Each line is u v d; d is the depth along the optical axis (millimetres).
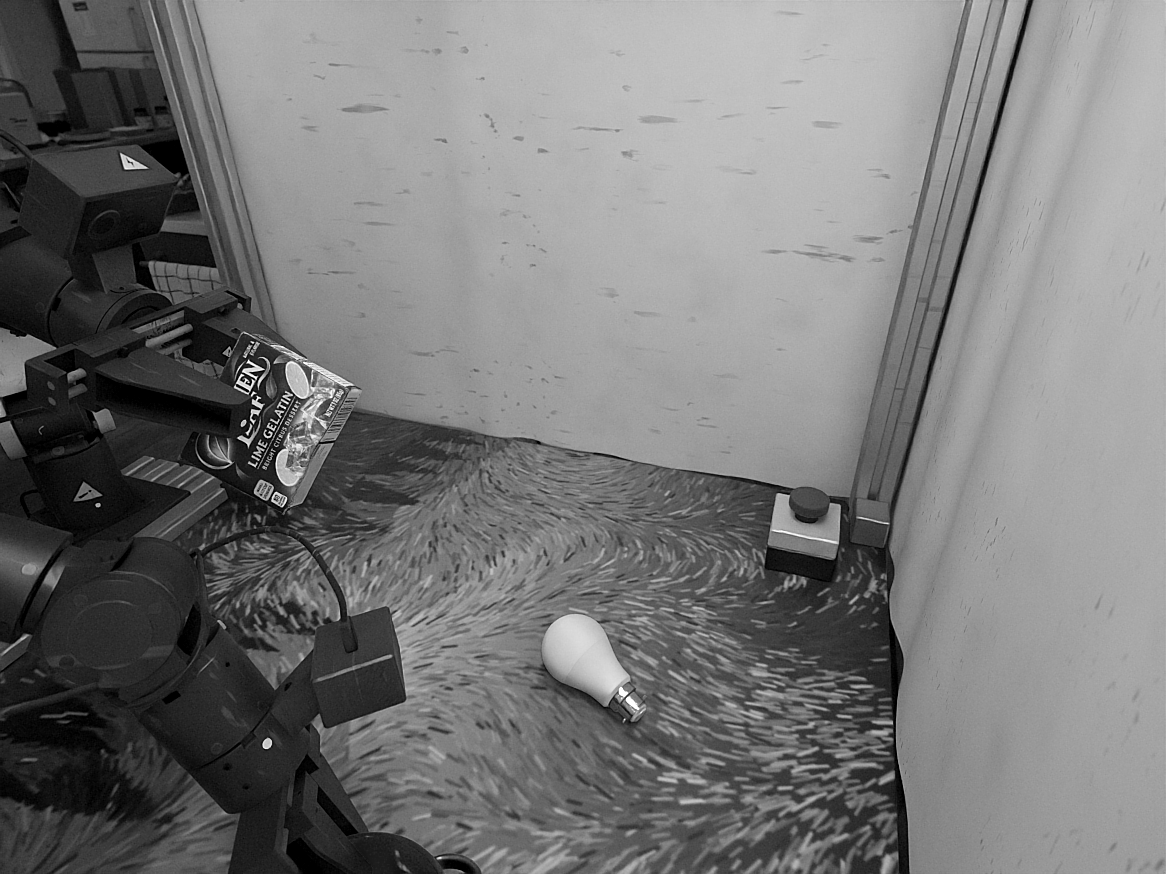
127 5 4978
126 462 2558
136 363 387
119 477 740
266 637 659
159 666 349
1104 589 263
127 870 479
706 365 815
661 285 782
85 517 717
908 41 599
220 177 872
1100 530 280
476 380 936
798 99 651
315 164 862
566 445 939
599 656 579
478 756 550
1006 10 534
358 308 951
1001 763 339
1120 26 344
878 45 608
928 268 650
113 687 342
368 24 750
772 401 812
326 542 778
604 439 919
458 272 864
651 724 573
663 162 715
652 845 490
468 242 836
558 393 902
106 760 550
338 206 881
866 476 767
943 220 626
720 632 658
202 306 443
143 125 3578
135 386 375
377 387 1011
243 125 866
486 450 941
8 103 3065
